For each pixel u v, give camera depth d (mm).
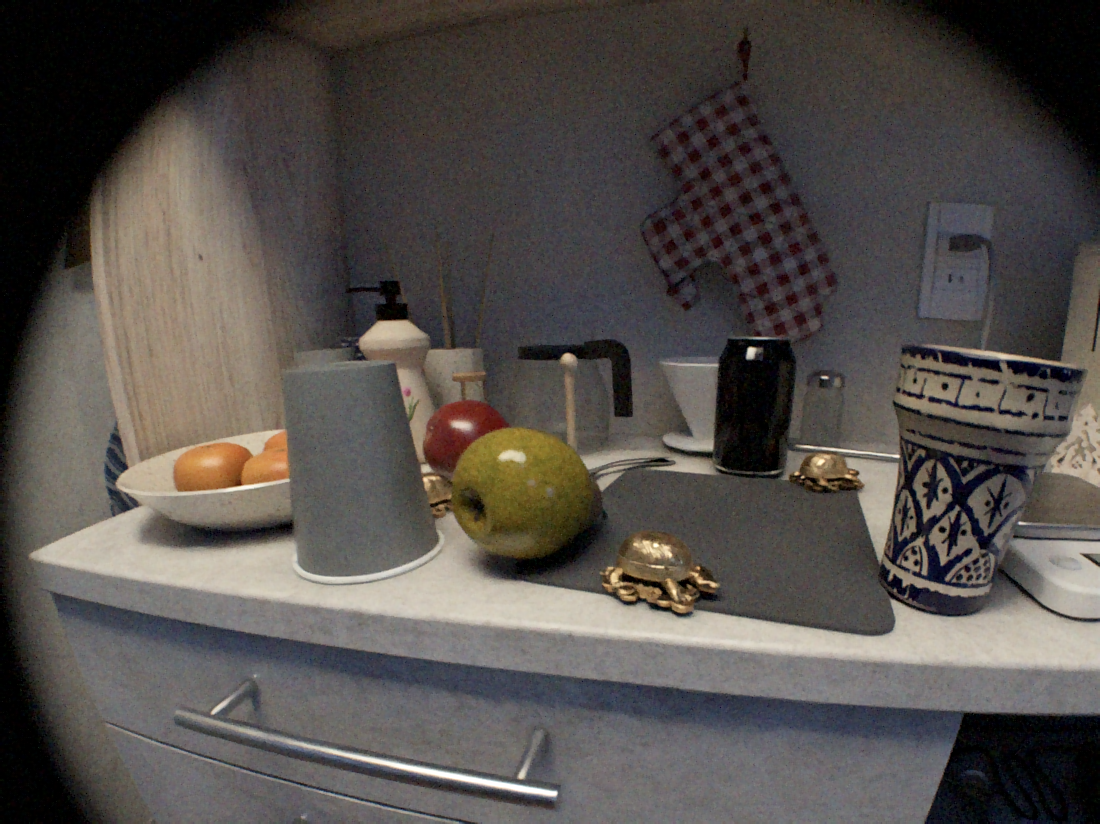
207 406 461
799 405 603
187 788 375
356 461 271
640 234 573
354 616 262
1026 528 278
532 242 597
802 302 531
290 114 510
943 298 529
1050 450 204
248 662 303
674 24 492
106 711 367
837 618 239
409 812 322
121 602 301
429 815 320
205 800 375
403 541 294
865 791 250
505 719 276
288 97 502
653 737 262
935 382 212
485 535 268
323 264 599
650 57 508
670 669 237
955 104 466
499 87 544
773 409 432
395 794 317
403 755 302
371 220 621
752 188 497
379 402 275
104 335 364
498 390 665
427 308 646
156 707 345
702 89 511
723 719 250
